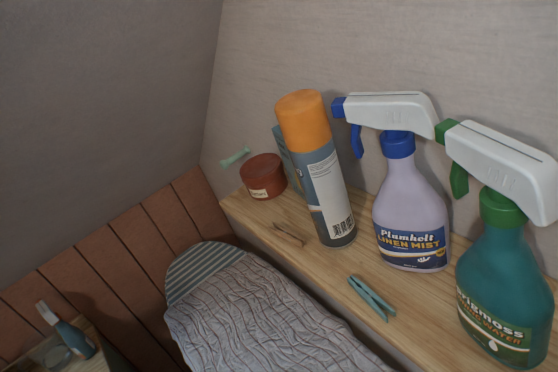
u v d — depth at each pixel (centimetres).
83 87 59.3
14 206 77.3
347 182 66.2
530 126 34.9
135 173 107.6
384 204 43.9
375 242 53.9
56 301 129.3
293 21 52.9
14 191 72.2
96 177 92.0
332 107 39.6
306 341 103.6
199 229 154.3
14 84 49.4
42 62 49.4
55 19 45.0
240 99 81.7
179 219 147.4
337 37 47.9
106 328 143.5
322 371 96.0
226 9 65.2
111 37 53.9
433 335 41.4
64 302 131.0
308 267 53.9
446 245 45.0
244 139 93.2
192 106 93.9
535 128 34.6
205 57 77.0
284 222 62.8
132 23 54.3
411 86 43.1
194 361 108.3
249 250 162.8
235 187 124.0
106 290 138.7
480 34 33.7
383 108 36.8
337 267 52.4
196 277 135.0
